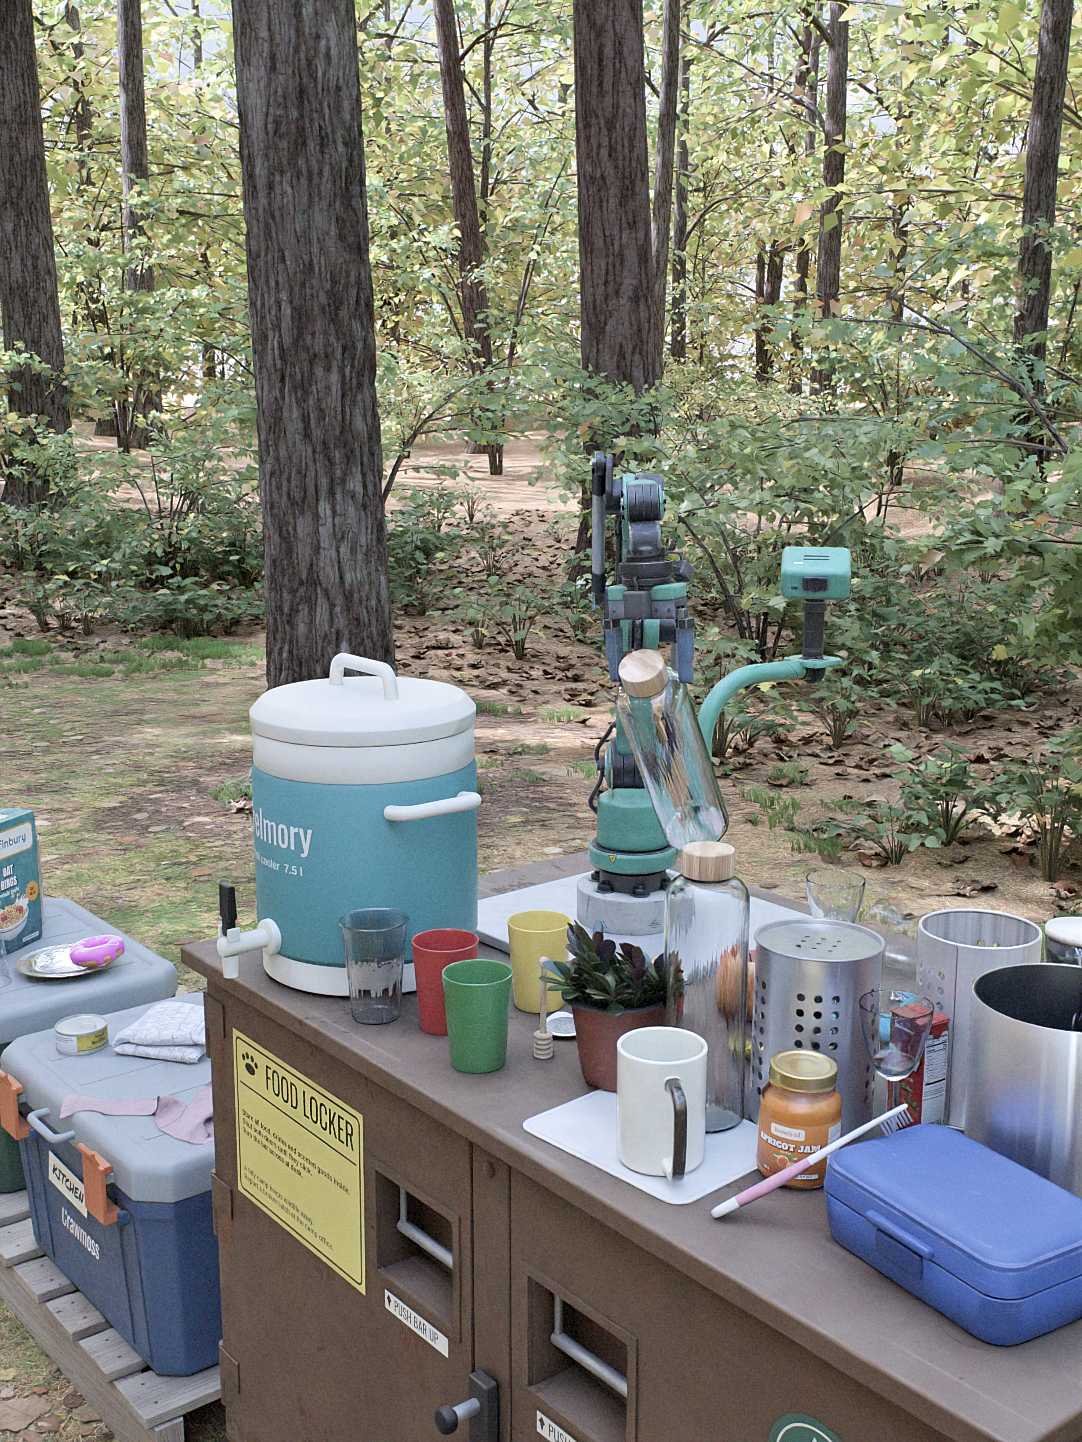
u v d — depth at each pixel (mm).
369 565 5756
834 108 31844
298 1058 1849
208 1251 2322
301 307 5485
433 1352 1693
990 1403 1109
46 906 3379
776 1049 1483
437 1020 1725
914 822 5323
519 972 1787
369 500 5714
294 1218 1909
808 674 2199
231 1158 2028
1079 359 14666
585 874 2245
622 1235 1408
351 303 5519
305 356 5519
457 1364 1658
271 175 5389
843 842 5288
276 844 1824
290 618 5765
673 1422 1386
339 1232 1824
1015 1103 1330
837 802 5988
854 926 1546
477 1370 1615
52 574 12064
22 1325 2683
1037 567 4563
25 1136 2563
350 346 5554
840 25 31590
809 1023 1462
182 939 4540
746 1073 1636
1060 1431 1089
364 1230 1778
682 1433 1378
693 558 8066
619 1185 1408
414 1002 1824
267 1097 1924
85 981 2954
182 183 21207
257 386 5645
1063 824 5018
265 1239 1981
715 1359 1330
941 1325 1200
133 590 9750
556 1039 1721
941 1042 1473
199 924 4669
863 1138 1496
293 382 5538
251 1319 2043
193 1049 2598
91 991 2894
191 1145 2318
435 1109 1580
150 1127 2374
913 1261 1218
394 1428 1782
